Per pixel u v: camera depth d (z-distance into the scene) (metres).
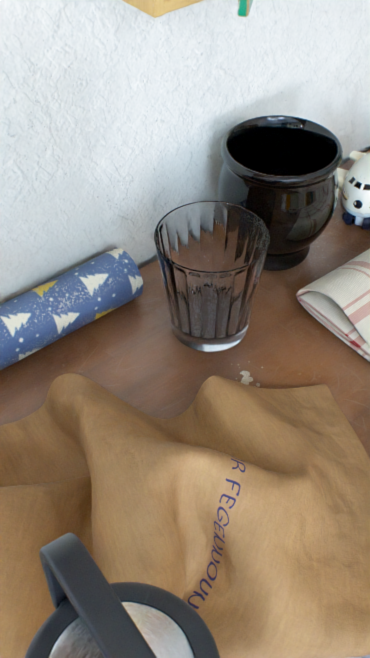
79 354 0.569
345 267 0.605
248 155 0.631
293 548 0.411
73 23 0.484
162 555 0.385
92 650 0.213
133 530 0.391
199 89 0.586
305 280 0.626
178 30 0.541
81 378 0.502
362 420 0.525
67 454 0.500
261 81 0.626
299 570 0.408
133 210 0.613
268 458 0.456
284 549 0.406
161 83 0.558
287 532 0.410
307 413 0.520
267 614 0.398
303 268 0.636
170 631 0.216
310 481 0.430
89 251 0.607
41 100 0.501
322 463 0.467
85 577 0.196
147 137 0.579
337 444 0.502
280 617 0.396
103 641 0.185
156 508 0.391
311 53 0.647
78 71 0.507
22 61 0.476
